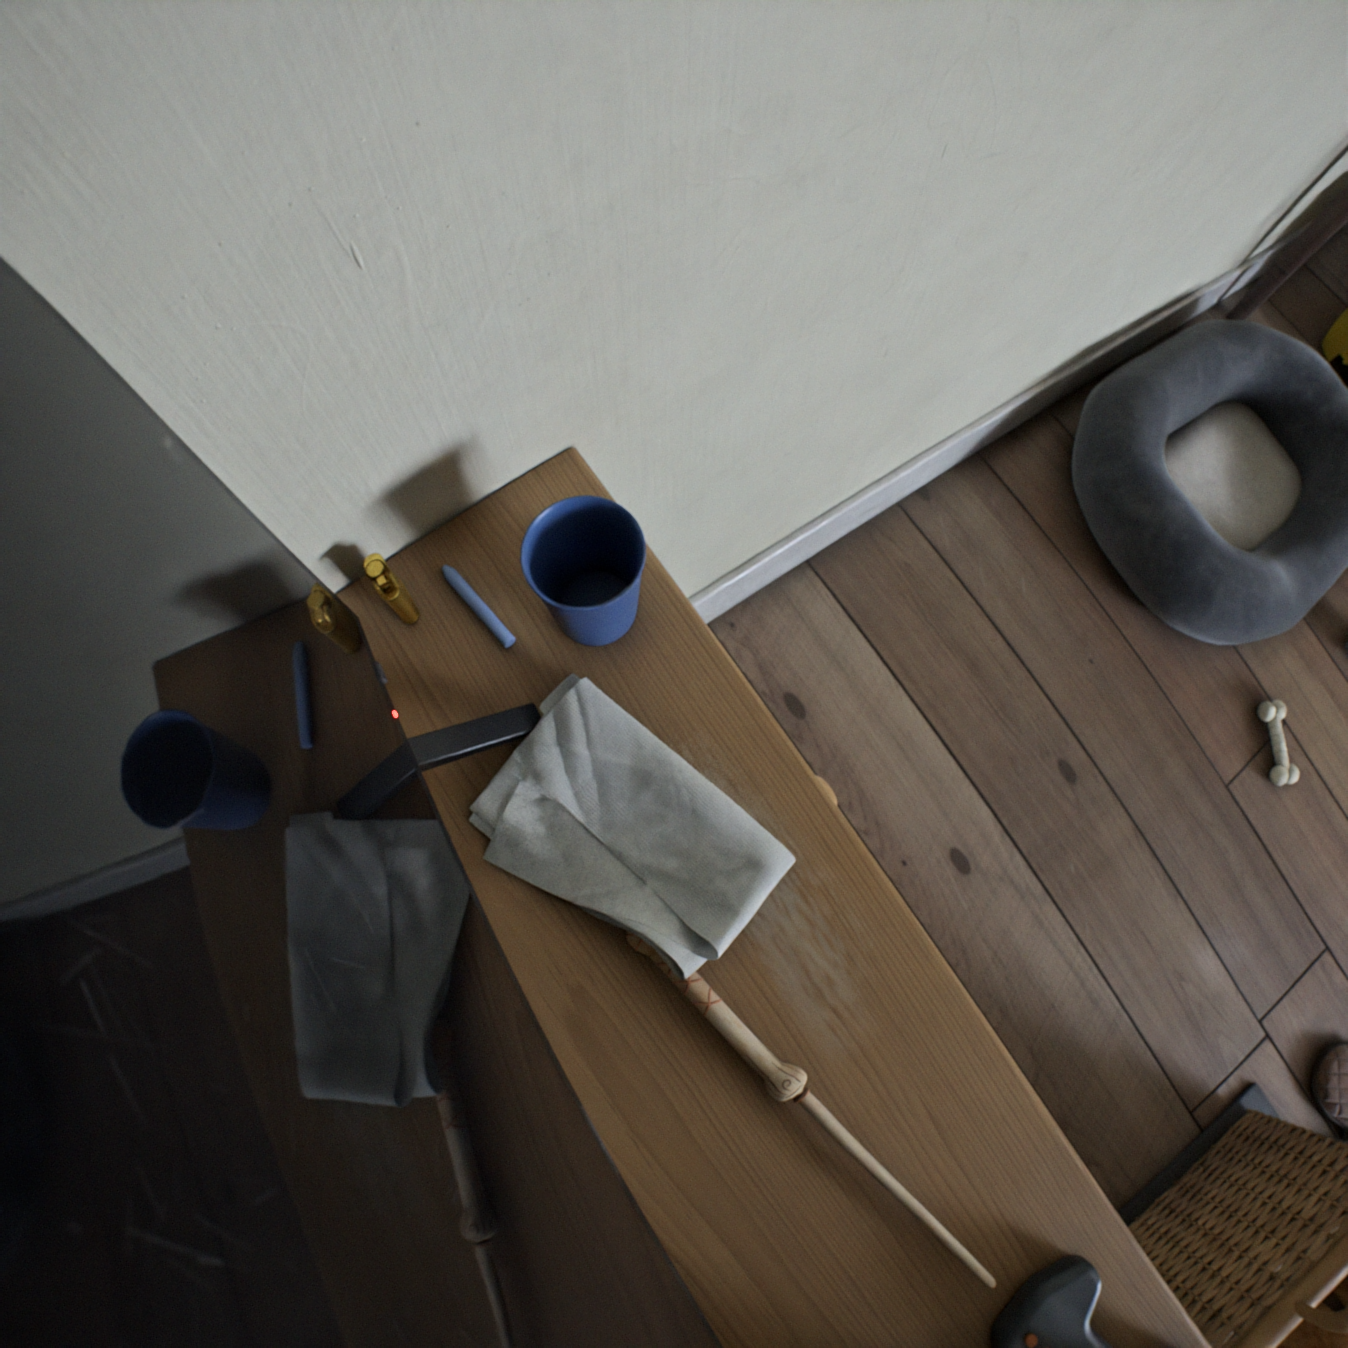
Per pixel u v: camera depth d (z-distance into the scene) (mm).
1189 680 1220
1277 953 1105
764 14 328
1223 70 620
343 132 271
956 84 449
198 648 231
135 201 241
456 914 397
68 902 120
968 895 1135
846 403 849
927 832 1158
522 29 273
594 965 511
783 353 670
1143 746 1192
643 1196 472
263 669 285
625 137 361
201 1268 104
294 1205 137
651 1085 492
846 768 1181
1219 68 613
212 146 242
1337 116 916
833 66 384
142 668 188
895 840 1155
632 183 395
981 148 534
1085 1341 420
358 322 371
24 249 230
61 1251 85
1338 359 1412
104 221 239
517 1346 186
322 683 357
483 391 485
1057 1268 444
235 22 213
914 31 386
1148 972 1102
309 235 306
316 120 259
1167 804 1168
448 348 431
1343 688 1220
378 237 331
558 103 319
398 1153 195
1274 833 1155
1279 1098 1045
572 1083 491
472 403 489
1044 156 590
